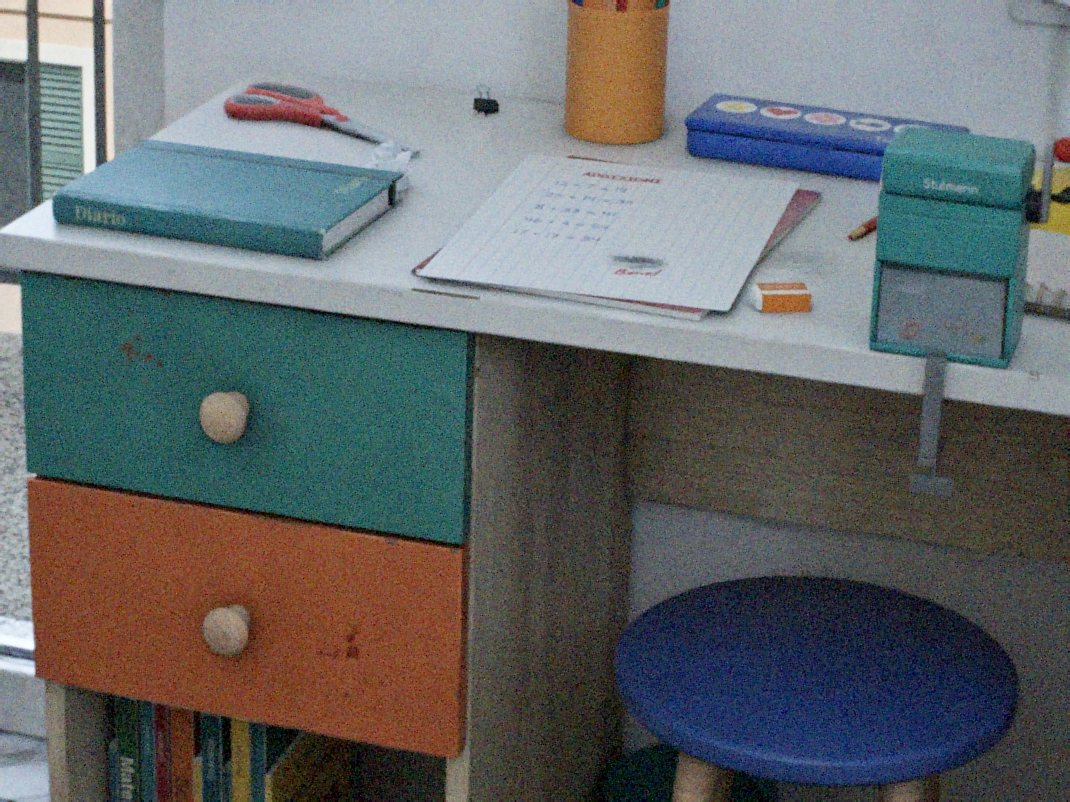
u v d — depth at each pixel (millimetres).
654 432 2274
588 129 2143
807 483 2246
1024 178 1668
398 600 1900
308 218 1876
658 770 2380
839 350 1733
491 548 1933
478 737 1960
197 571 1943
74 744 2062
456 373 1833
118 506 1947
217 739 2080
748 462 2256
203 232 1880
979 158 1673
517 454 1968
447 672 1905
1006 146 1699
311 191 1933
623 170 2057
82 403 1930
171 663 1974
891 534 2237
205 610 1951
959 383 1715
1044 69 2133
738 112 2125
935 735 1898
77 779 2075
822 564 2321
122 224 1901
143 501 1939
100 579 1971
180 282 1864
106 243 1880
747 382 2235
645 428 2275
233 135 2136
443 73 2290
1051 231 1954
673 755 2384
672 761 2381
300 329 1859
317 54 2320
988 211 1676
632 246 1889
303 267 1844
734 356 1756
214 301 1873
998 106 2154
